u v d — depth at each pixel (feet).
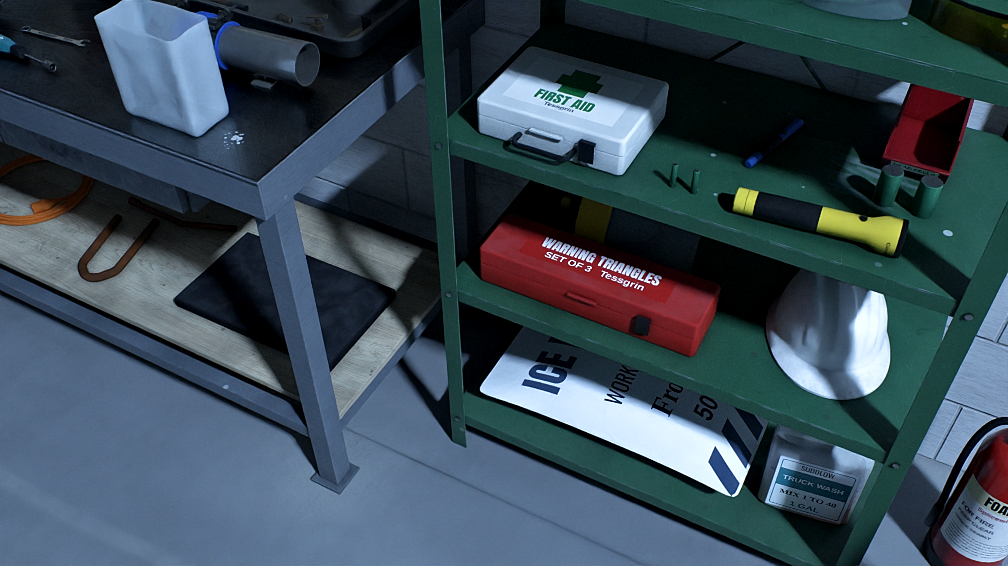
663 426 6.418
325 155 5.286
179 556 6.569
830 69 5.552
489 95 5.125
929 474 7.026
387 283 7.602
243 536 6.682
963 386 6.541
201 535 6.688
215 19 5.279
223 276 7.528
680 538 6.654
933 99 5.202
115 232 8.075
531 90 5.157
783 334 5.603
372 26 5.587
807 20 3.924
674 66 5.765
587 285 5.672
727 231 4.690
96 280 7.591
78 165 6.099
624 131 4.875
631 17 5.980
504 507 6.846
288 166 5.007
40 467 7.111
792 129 5.202
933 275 4.417
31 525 6.748
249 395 6.851
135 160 5.246
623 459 6.671
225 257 7.691
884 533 6.670
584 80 5.228
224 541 6.653
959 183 4.920
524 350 7.049
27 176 8.654
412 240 8.072
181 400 7.577
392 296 7.402
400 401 7.560
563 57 5.408
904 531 6.680
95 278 7.584
